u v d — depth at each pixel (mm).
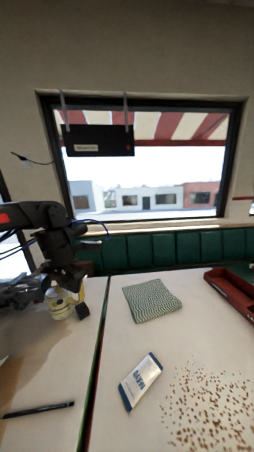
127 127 842
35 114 777
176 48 745
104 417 193
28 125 790
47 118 827
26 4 640
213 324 331
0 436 181
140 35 714
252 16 733
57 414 198
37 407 206
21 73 716
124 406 203
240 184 1036
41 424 189
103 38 704
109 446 170
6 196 897
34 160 850
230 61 787
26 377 242
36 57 702
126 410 199
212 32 738
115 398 212
